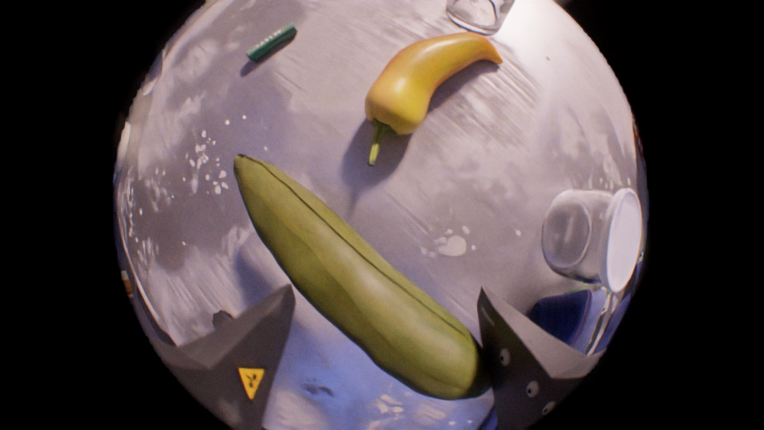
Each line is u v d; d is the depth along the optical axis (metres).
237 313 0.192
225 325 0.064
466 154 0.178
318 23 0.189
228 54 0.197
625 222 0.086
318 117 0.187
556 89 0.172
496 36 0.176
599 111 0.166
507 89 0.176
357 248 0.096
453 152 0.179
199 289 0.196
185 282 0.197
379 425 0.181
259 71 0.192
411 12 0.182
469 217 0.178
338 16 0.187
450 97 0.180
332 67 0.187
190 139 0.198
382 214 0.183
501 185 0.176
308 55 0.189
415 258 0.181
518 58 0.175
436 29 0.181
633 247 0.085
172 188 0.199
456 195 0.179
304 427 0.187
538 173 0.174
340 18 0.187
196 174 0.196
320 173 0.186
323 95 0.187
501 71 0.176
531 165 0.174
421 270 0.180
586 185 0.169
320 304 0.091
